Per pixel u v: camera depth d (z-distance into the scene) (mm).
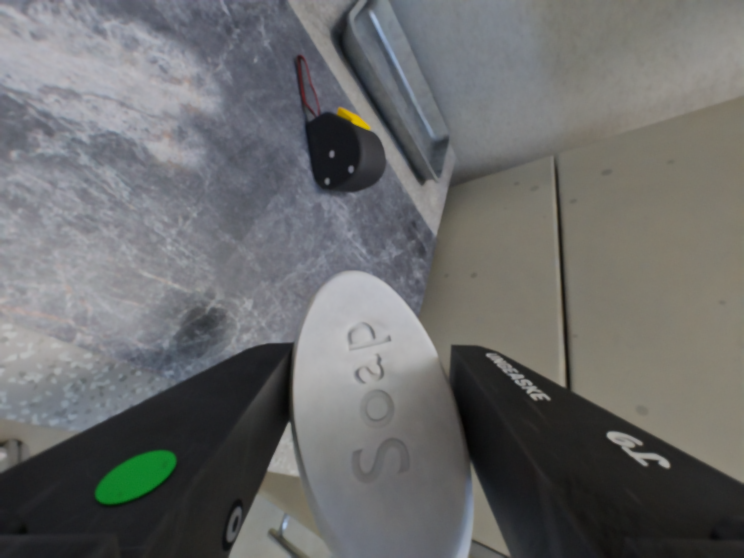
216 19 202
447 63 474
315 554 1259
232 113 205
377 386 90
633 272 298
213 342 180
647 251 302
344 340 98
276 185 229
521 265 379
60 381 129
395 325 102
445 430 82
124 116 155
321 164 251
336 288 105
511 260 392
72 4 143
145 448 52
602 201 367
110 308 143
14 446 613
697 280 264
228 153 200
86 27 146
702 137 343
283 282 225
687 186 319
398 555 62
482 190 516
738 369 217
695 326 246
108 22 154
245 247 203
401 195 385
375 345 98
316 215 259
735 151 312
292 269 233
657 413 228
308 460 77
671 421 221
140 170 159
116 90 154
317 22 288
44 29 134
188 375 167
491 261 410
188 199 177
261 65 228
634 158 378
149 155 163
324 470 75
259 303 207
